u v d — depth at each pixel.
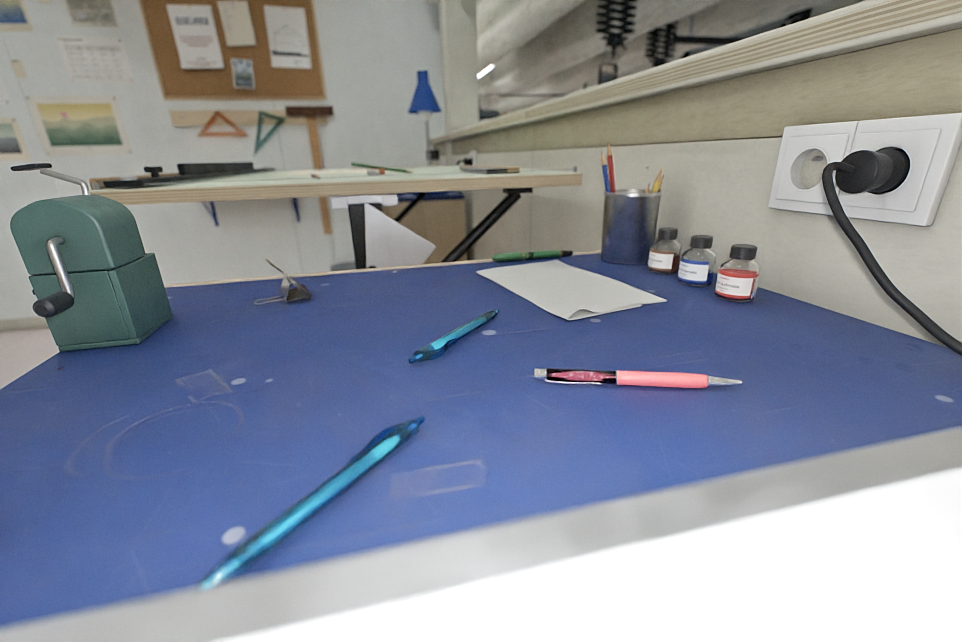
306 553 0.184
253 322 0.453
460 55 2.116
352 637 0.096
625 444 0.248
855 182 0.372
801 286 0.478
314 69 2.550
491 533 0.123
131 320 0.396
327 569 0.113
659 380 0.302
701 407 0.281
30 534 0.198
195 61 2.404
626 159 0.769
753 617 0.097
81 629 0.100
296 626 0.100
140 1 2.268
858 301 0.423
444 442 0.254
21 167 0.374
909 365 0.328
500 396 0.301
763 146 0.504
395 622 0.098
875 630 0.094
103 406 0.302
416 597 0.106
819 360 0.339
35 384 0.335
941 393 0.290
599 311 0.444
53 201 0.353
